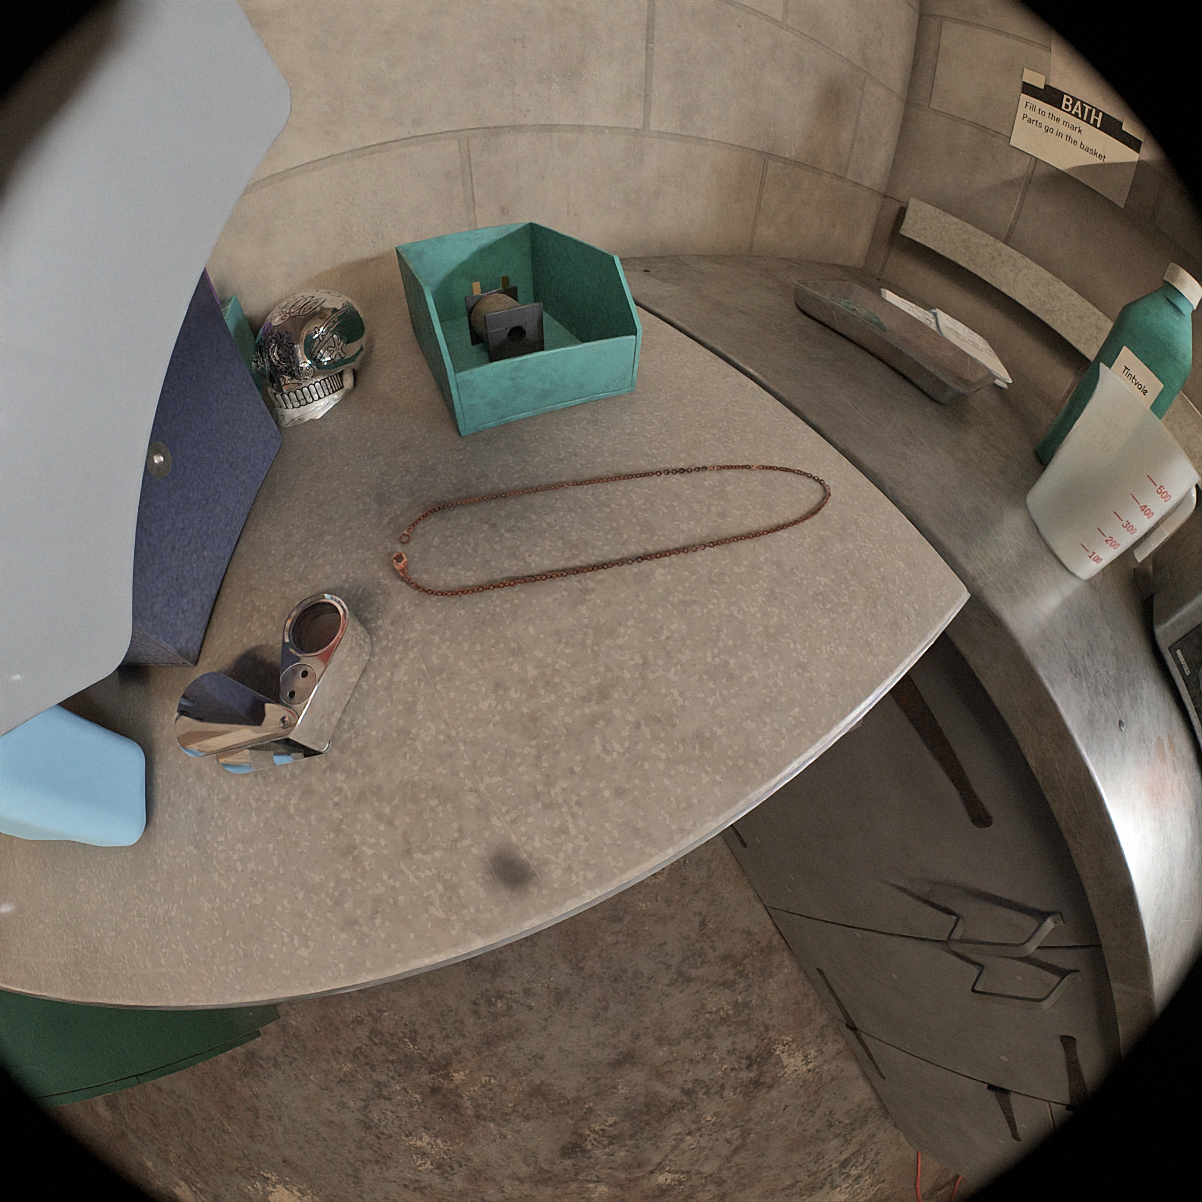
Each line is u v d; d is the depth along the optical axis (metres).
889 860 0.305
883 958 0.321
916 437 0.226
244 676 0.141
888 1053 0.295
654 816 0.117
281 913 0.094
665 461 0.201
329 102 0.171
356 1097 0.425
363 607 0.158
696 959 0.658
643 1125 0.413
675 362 0.258
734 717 0.133
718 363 0.260
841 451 0.218
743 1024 0.551
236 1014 0.423
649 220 0.388
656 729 0.132
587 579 0.164
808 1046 0.484
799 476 0.197
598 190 0.339
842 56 0.198
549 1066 0.522
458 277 0.269
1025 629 0.142
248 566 0.171
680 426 0.217
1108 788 0.084
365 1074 0.471
